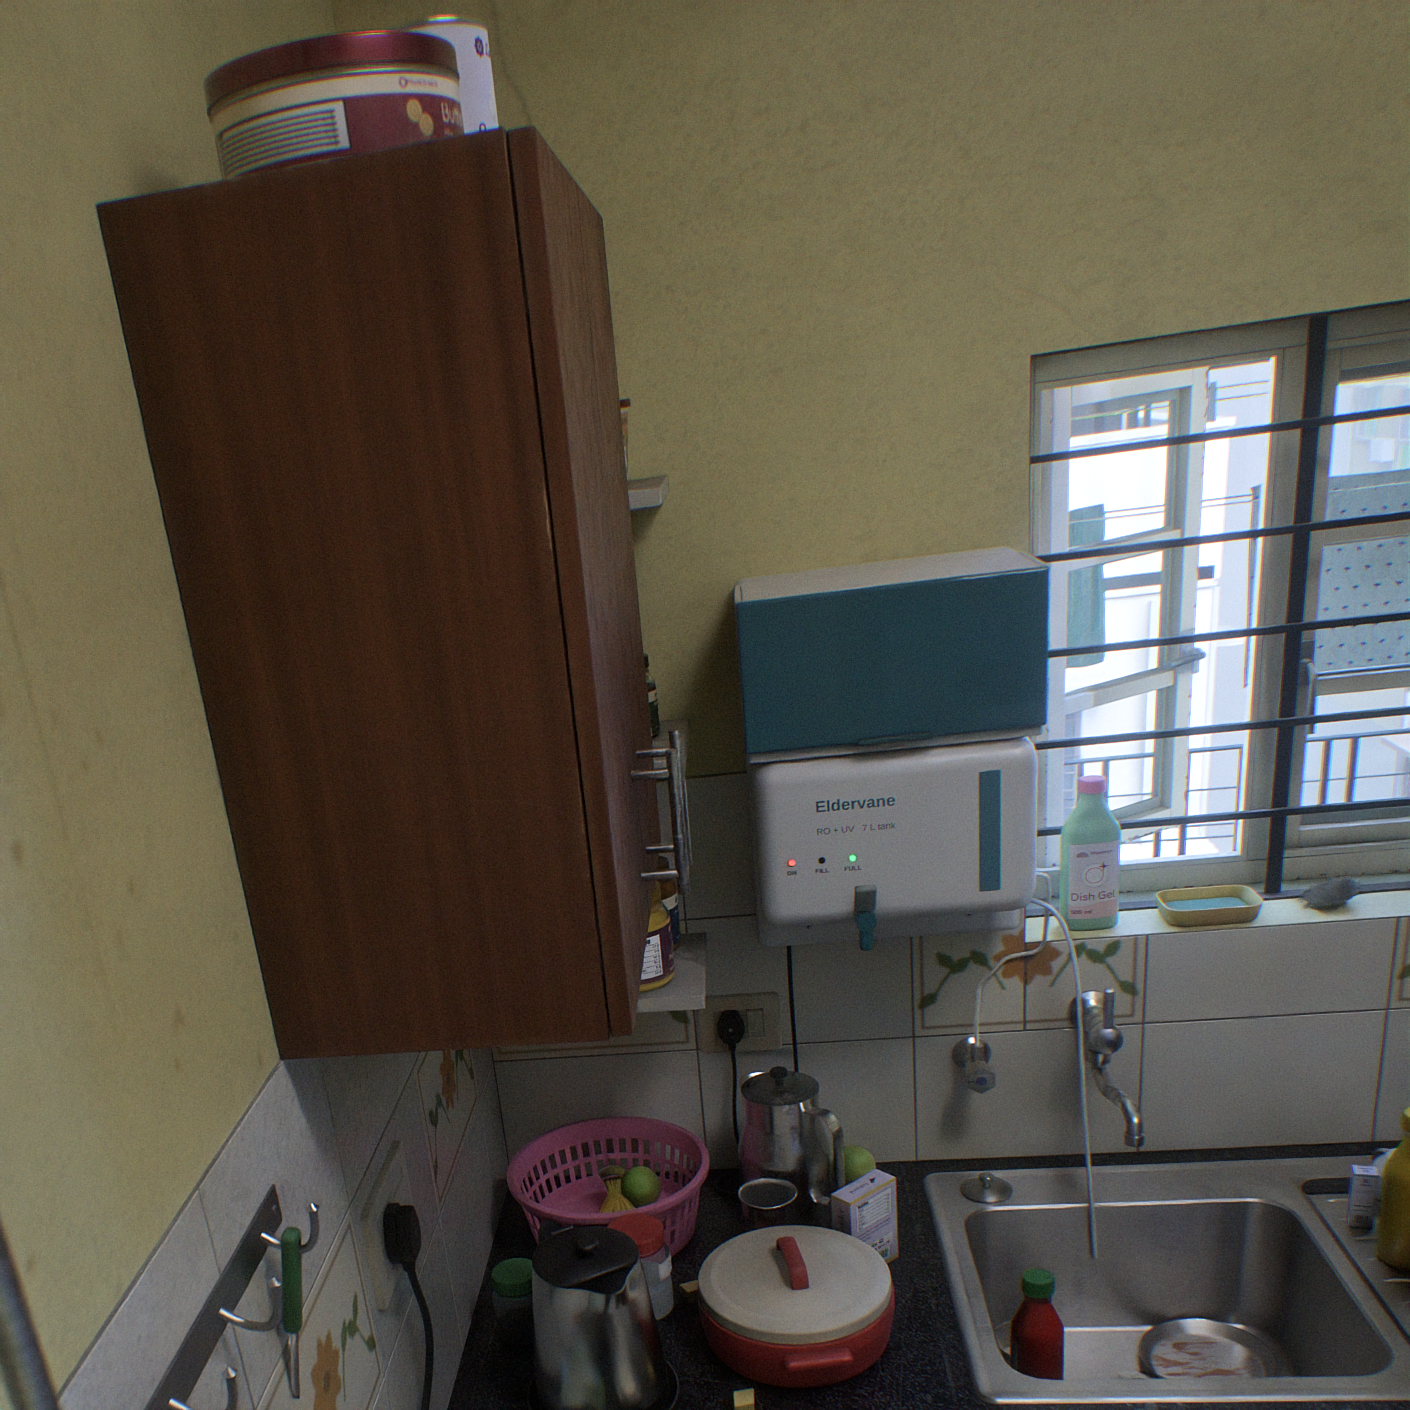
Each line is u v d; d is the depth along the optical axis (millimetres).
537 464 963
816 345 1639
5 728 783
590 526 1061
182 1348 945
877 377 1642
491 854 1081
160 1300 923
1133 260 1557
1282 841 1884
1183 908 1875
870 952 1922
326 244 928
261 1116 1127
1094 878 1858
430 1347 1519
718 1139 2073
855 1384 1610
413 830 1083
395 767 1065
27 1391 316
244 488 1000
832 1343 1576
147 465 997
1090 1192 1865
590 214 1239
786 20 1518
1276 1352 1840
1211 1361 1840
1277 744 1836
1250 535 1734
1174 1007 1887
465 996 1133
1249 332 1704
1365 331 1685
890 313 1614
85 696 880
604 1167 2002
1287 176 1505
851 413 1661
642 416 1698
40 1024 799
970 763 1577
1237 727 1826
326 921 1126
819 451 1683
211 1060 1040
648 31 1541
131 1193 898
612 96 1571
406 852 1092
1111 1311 1921
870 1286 1627
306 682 1049
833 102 1541
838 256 1599
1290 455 1749
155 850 968
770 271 1615
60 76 903
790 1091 1848
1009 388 1626
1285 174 1505
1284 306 1553
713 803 1872
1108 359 1738
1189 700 2052
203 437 990
